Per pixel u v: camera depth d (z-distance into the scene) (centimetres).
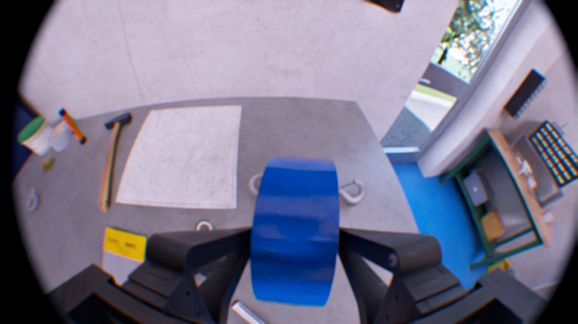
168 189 33.5
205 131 44.9
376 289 6.8
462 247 126.8
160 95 50.9
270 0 36.6
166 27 33.7
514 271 80.3
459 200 164.8
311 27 45.4
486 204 145.5
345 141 51.8
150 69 41.9
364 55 55.3
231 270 8.1
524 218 86.3
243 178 39.3
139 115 43.8
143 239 25.1
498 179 130.3
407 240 5.4
